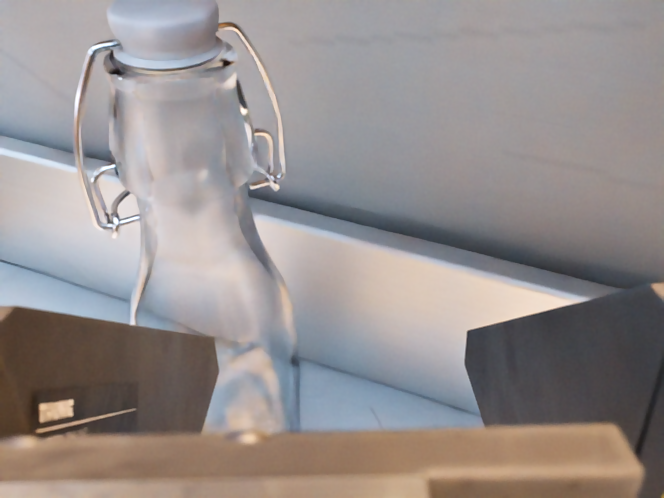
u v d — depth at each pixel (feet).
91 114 0.930
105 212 0.477
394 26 0.658
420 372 0.885
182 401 0.383
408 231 0.833
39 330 0.208
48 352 0.214
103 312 1.060
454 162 0.736
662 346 0.178
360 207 0.839
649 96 0.603
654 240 0.699
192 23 0.388
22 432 0.198
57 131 0.986
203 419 0.435
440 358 0.848
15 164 0.947
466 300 0.759
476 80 0.661
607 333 0.215
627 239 0.712
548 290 0.704
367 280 0.806
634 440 0.198
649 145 0.633
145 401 0.314
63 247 1.046
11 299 1.083
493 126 0.687
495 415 0.386
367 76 0.709
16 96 0.970
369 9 0.657
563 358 0.260
